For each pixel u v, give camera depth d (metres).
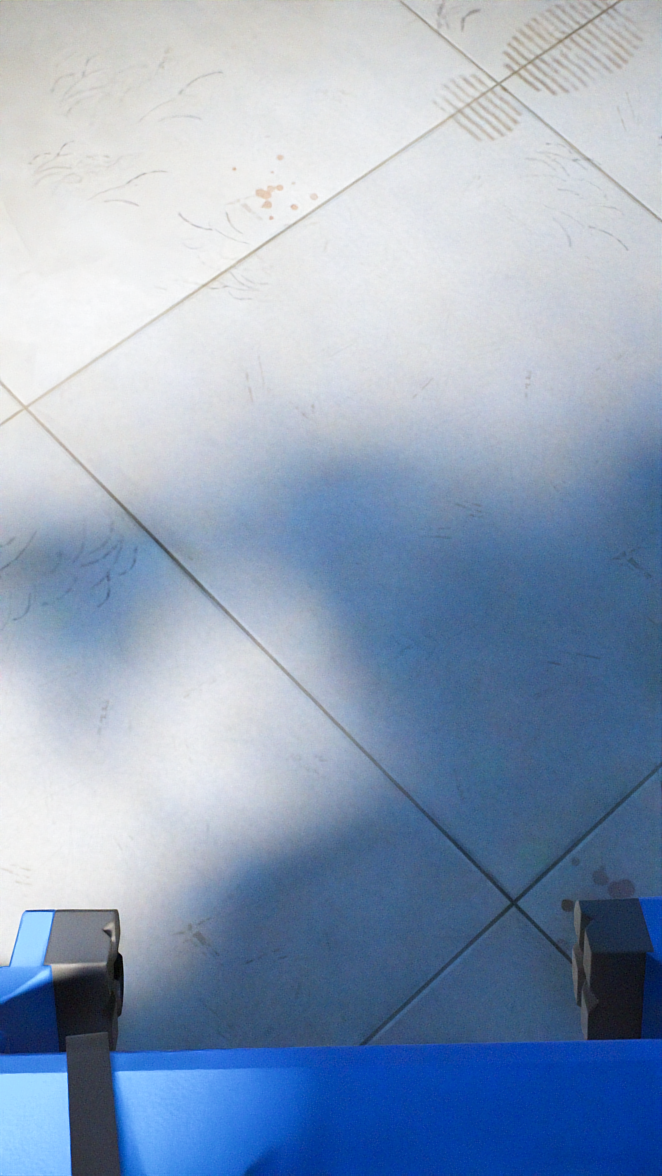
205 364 1.631
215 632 1.509
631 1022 0.274
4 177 1.705
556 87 1.825
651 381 1.670
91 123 1.745
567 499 1.602
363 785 1.459
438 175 1.758
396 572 1.552
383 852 1.435
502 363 1.663
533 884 1.434
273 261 1.691
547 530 1.586
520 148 1.784
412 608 1.537
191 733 1.465
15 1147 0.219
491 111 1.802
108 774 1.442
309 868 1.423
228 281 1.675
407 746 1.478
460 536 1.574
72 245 1.677
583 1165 0.215
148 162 1.730
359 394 1.632
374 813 1.449
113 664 1.487
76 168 1.719
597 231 1.745
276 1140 0.219
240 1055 0.235
